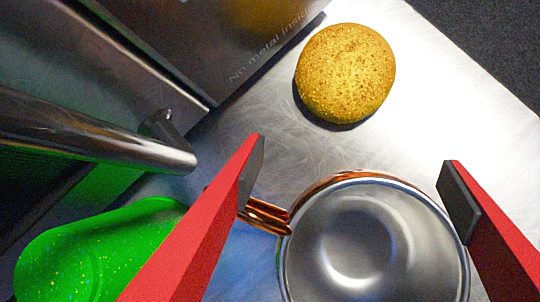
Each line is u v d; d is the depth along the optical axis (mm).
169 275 64
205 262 78
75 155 113
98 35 139
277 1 209
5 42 114
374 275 244
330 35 244
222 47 206
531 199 236
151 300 59
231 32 201
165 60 179
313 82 243
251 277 259
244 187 102
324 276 246
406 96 261
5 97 84
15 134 88
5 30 111
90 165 206
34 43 122
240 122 279
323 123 268
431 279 213
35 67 129
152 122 210
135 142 139
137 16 144
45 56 129
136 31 150
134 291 60
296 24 250
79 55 139
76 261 171
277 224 160
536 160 240
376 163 257
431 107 257
